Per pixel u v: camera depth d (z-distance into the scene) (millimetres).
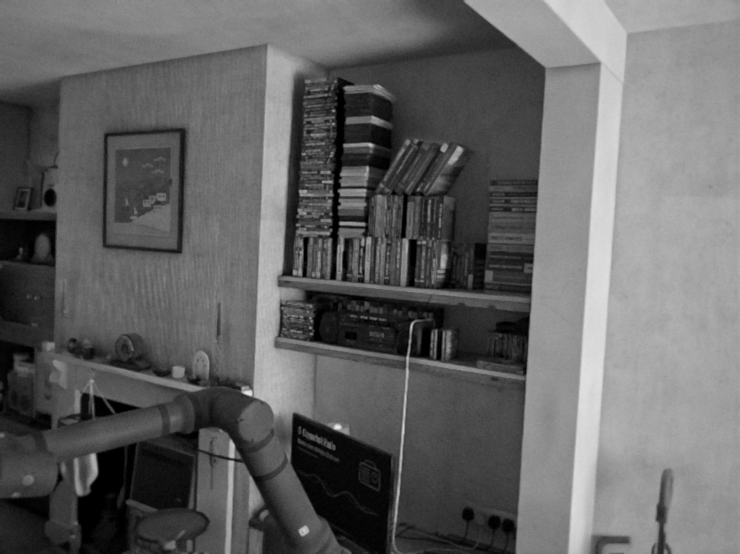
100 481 3858
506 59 2814
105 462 3877
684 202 2450
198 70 3158
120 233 3485
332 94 2918
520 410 2807
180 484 3206
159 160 3297
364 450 2677
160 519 3008
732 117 2361
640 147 2530
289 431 3242
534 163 2756
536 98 2746
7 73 3746
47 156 4656
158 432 1800
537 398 2408
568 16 1912
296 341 3027
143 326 3409
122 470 3983
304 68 3144
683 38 2443
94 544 3706
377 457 2611
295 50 3005
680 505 2475
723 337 2388
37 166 4397
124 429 1730
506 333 2676
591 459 2543
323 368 3370
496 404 2866
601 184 2375
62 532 3749
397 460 3142
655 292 2510
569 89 2326
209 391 1917
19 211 4506
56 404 3780
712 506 2417
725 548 2397
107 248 3558
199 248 3175
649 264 2520
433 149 2669
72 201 3722
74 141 3702
